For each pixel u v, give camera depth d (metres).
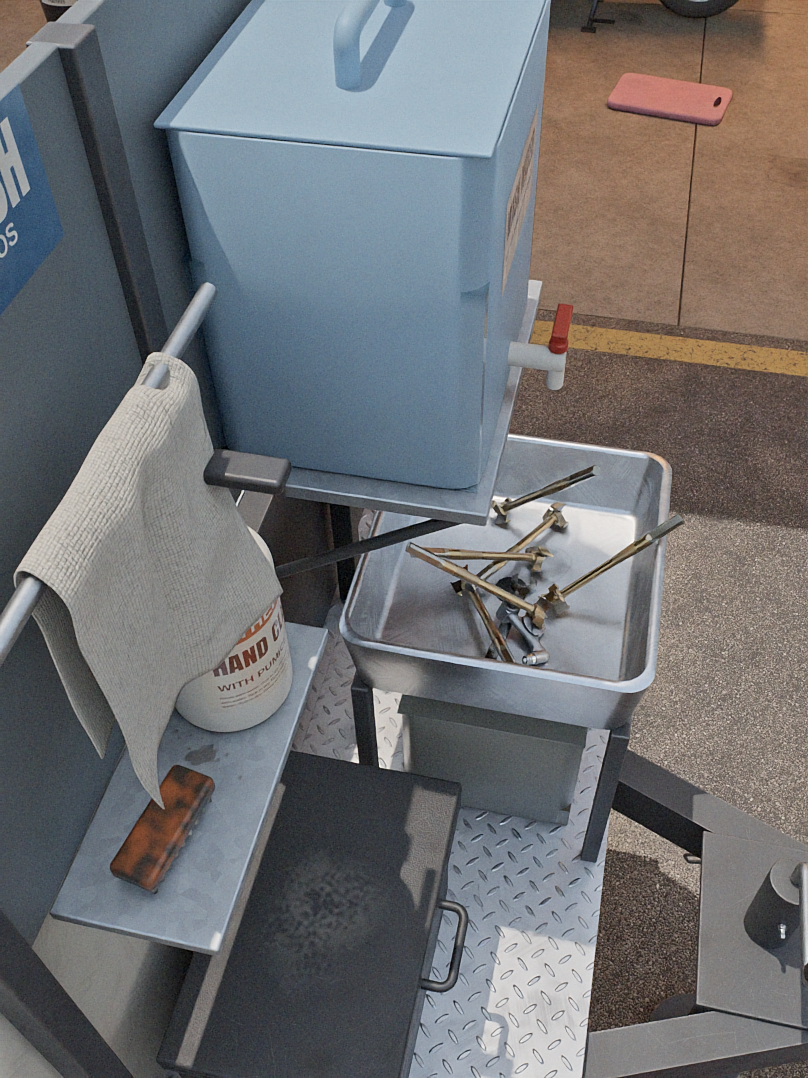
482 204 0.682
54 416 0.634
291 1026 0.947
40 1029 0.733
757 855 1.316
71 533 0.513
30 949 0.689
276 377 0.823
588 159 3.430
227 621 0.706
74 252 0.627
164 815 0.743
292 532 1.303
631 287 2.952
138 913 0.727
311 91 0.708
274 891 1.031
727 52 3.938
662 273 2.994
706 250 3.067
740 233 3.123
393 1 0.796
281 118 0.684
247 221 0.721
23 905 0.691
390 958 0.986
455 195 0.672
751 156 3.423
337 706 1.460
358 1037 0.940
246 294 0.768
